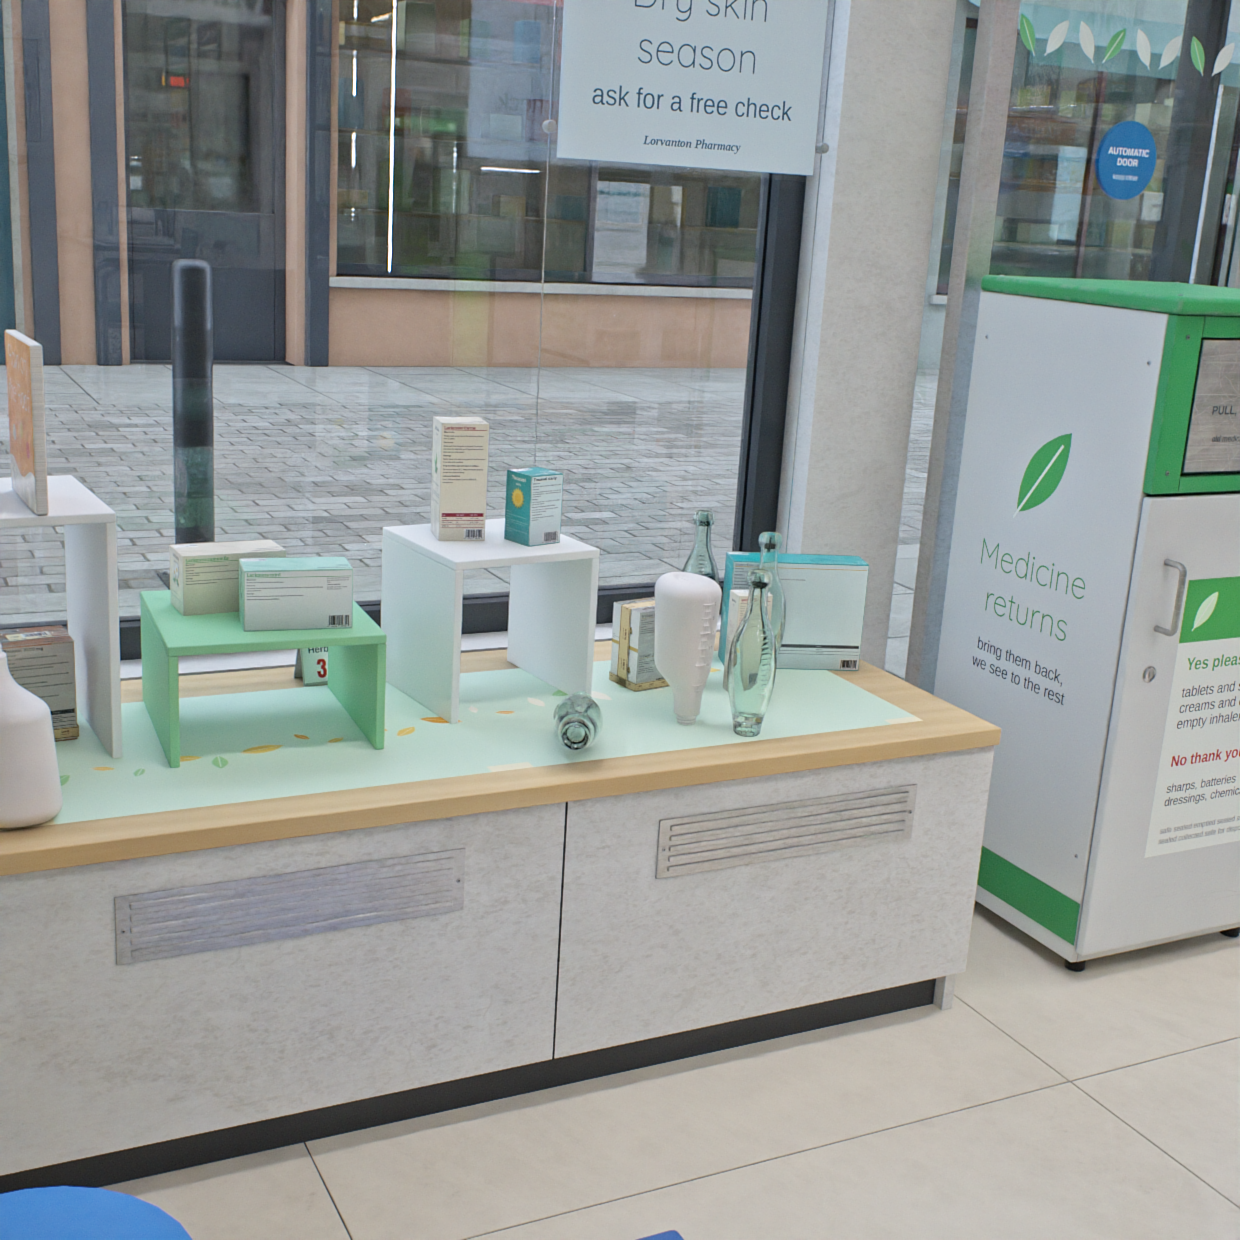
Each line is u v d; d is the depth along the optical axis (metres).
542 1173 1.848
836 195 2.443
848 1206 1.821
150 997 1.698
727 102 2.236
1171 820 2.376
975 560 2.527
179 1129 1.756
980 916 2.597
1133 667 2.253
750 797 1.996
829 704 2.205
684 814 1.956
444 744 1.956
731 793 1.980
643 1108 1.992
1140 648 2.249
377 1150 1.873
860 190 2.461
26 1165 1.685
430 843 1.804
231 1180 1.801
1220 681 2.343
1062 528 2.341
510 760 1.915
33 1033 1.649
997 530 2.474
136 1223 1.259
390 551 2.135
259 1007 1.761
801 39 2.263
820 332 2.497
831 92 2.426
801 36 2.262
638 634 2.185
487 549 2.052
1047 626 2.385
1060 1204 1.848
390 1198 1.786
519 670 2.276
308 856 1.739
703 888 2.000
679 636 2.035
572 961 1.938
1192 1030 2.268
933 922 2.200
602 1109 1.985
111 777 1.787
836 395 2.542
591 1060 2.043
